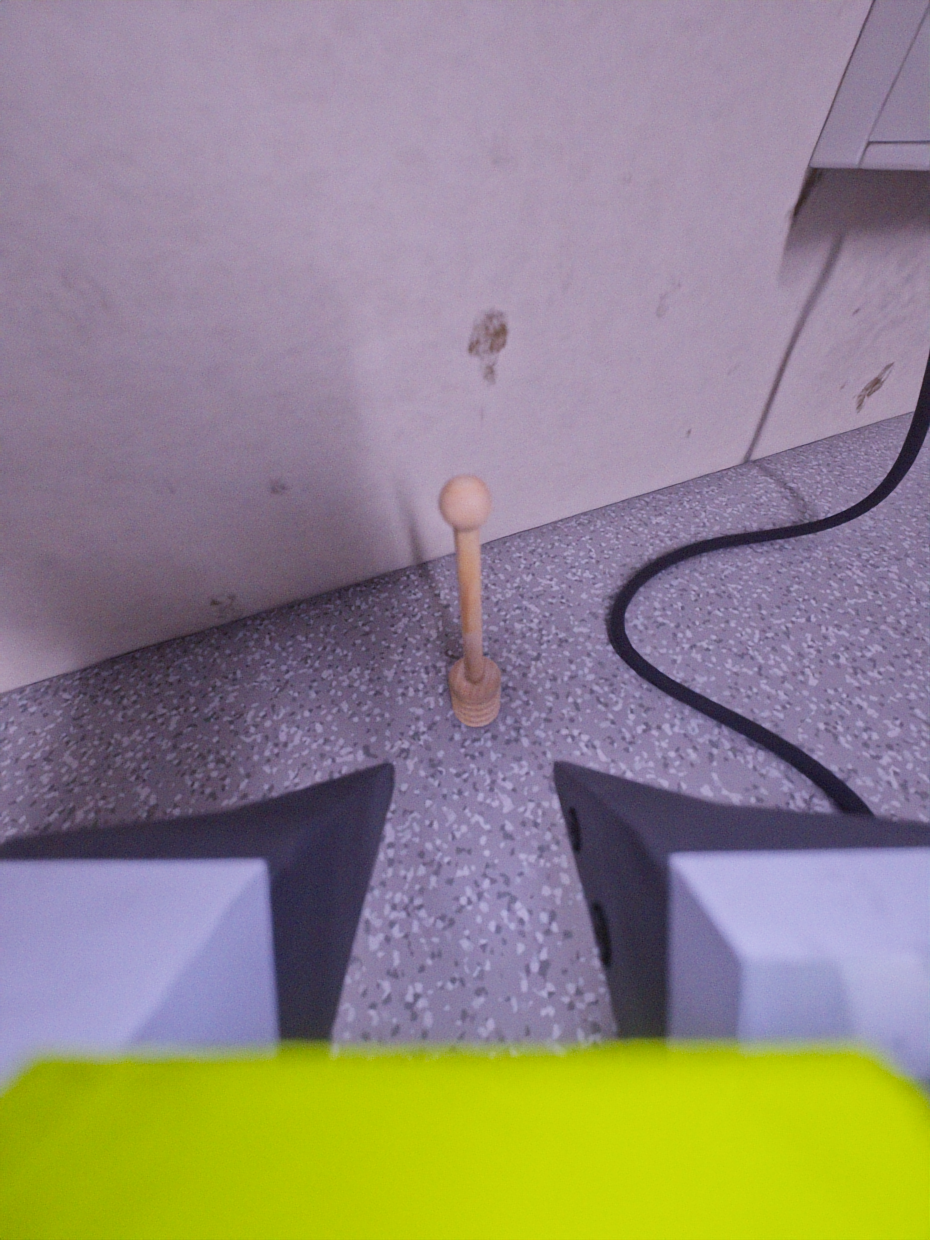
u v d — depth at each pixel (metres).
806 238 0.182
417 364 0.157
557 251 0.148
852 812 0.133
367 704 0.172
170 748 0.163
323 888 0.054
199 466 0.152
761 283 0.190
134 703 0.177
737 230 0.168
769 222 0.170
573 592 0.210
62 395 0.123
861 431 0.307
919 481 0.262
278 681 0.182
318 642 0.195
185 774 0.156
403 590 0.216
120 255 0.107
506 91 0.113
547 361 0.177
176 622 0.197
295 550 0.195
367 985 0.114
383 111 0.107
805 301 0.208
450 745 0.159
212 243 0.112
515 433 0.196
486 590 0.213
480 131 0.117
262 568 0.195
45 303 0.108
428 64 0.105
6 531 0.142
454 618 0.202
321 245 0.122
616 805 0.058
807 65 0.136
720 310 0.192
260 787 0.152
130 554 0.165
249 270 0.119
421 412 0.171
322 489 0.178
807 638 0.185
